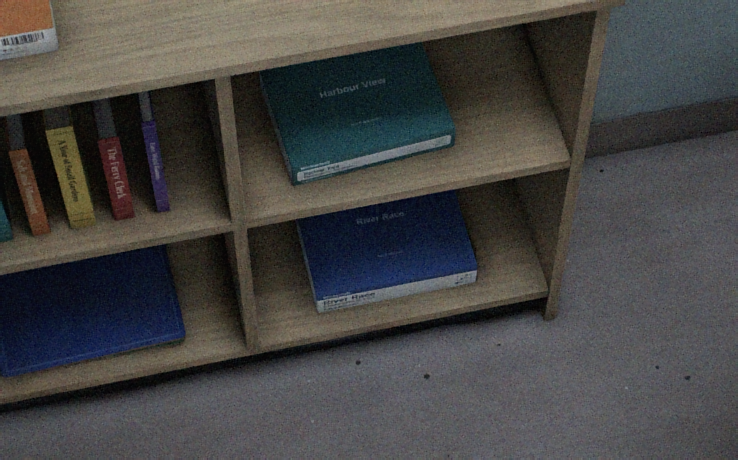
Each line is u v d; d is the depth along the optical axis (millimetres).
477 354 2814
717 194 2979
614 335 2832
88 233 2397
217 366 2792
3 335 2710
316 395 2776
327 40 2117
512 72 2543
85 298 2745
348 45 2114
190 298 2758
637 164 3014
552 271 2714
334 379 2791
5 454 2724
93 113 2271
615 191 2984
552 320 2848
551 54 2459
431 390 2780
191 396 2776
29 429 2747
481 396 2773
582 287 2881
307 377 2794
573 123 2407
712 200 2973
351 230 2766
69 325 2719
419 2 2148
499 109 2507
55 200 2427
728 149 3030
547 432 2739
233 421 2752
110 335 2709
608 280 2888
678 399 2769
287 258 2797
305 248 2748
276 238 2818
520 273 2779
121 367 2692
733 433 2736
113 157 2285
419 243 2752
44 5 2090
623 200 2974
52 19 2086
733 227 2943
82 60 2102
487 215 2839
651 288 2879
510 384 2785
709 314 2852
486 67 2548
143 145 2476
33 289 2754
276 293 2762
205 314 2742
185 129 2491
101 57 2105
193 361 2700
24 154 2238
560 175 2540
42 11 2085
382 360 2810
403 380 2790
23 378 2683
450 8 2143
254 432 2742
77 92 2077
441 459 2715
